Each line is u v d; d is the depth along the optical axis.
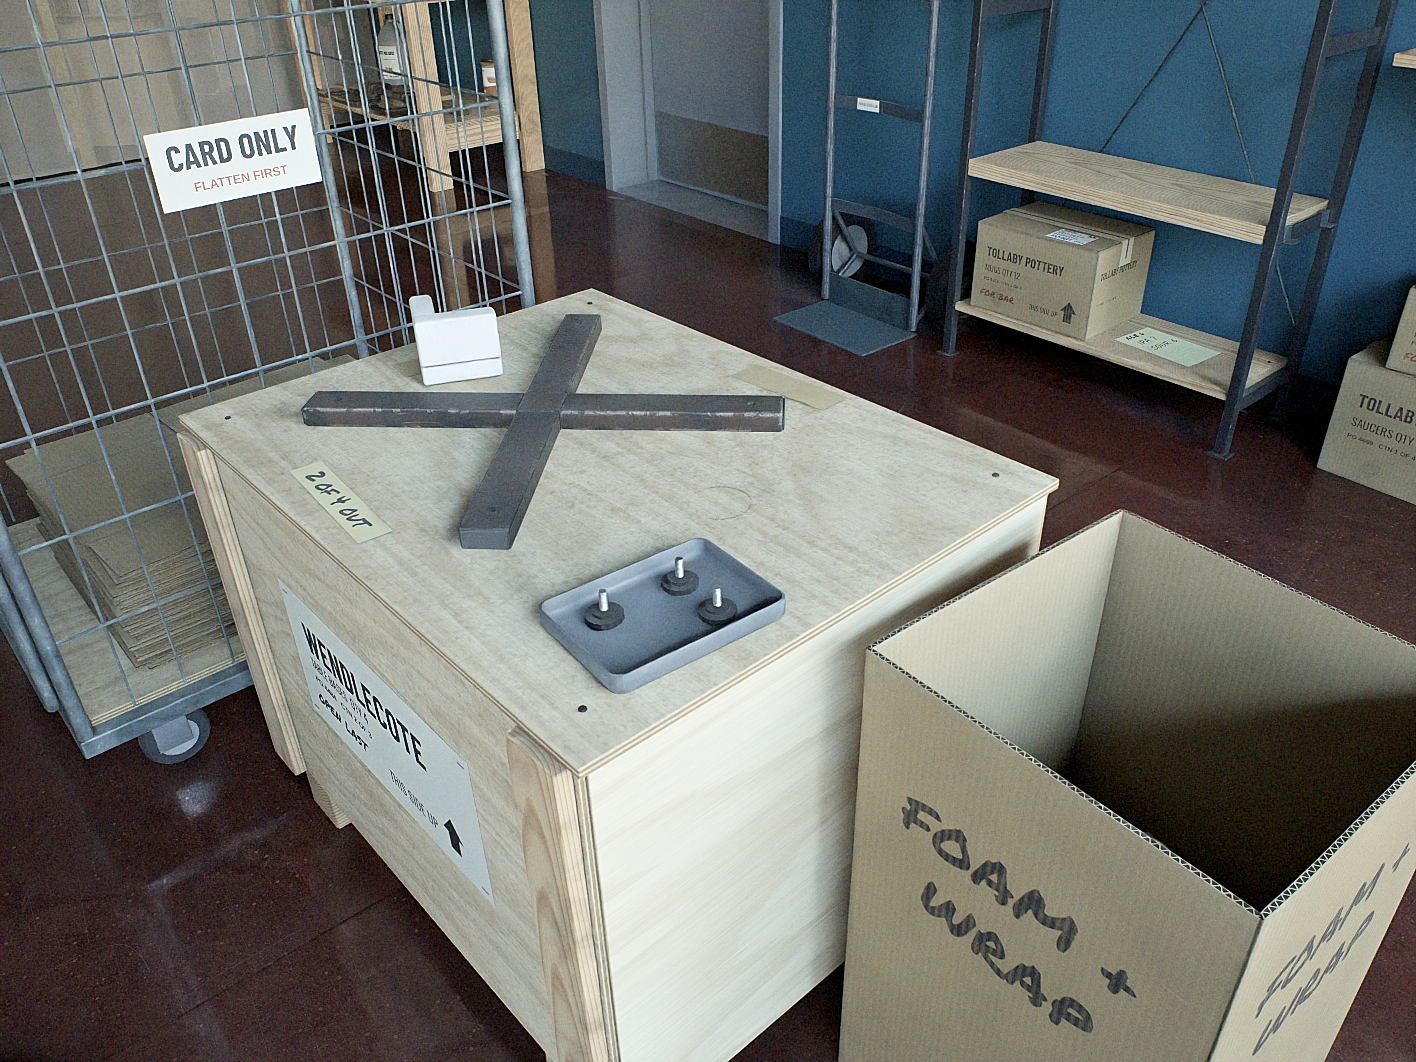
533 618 0.972
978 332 3.076
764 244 3.770
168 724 1.629
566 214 4.116
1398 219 2.295
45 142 5.377
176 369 2.958
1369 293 2.393
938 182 3.172
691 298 3.339
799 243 3.695
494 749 0.949
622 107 4.252
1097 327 2.643
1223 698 1.085
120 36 1.209
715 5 3.873
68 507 1.688
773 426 1.260
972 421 2.612
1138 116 2.647
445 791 1.101
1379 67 2.183
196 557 1.587
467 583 1.019
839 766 1.093
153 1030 1.296
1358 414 2.286
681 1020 1.076
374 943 1.398
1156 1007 0.792
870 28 3.155
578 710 0.868
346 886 1.475
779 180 3.652
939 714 0.878
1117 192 2.403
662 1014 1.046
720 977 1.095
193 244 3.900
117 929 1.419
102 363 3.004
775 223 3.736
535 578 1.024
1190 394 2.719
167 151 1.285
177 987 1.345
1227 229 2.247
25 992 1.340
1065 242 2.571
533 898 0.965
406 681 1.063
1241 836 1.125
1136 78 2.616
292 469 1.211
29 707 1.793
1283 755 1.051
